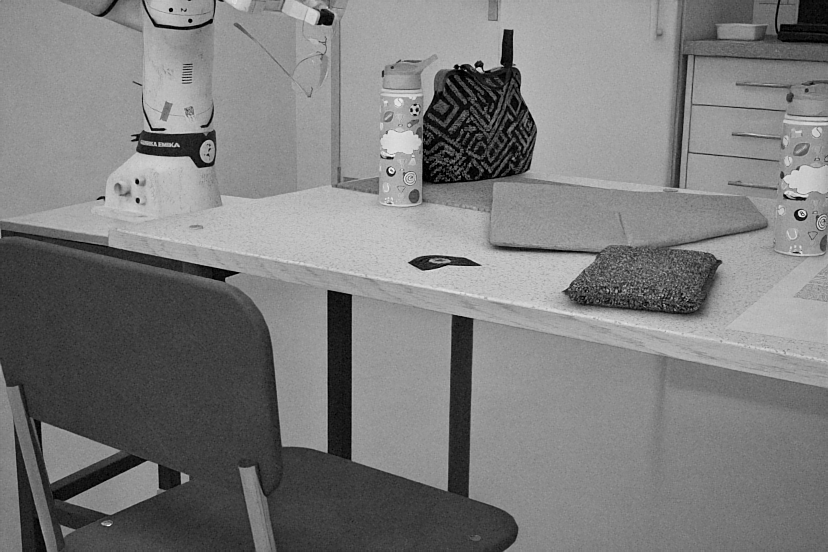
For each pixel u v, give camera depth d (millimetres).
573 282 1234
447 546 1313
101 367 1119
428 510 1402
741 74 3464
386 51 4867
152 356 1064
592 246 1472
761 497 2580
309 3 1557
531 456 2786
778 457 2802
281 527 1353
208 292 987
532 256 1453
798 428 2989
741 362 1108
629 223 1566
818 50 3288
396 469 2700
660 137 3579
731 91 3490
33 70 4074
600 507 2518
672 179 3650
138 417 1110
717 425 3001
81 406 1163
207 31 1832
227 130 4882
